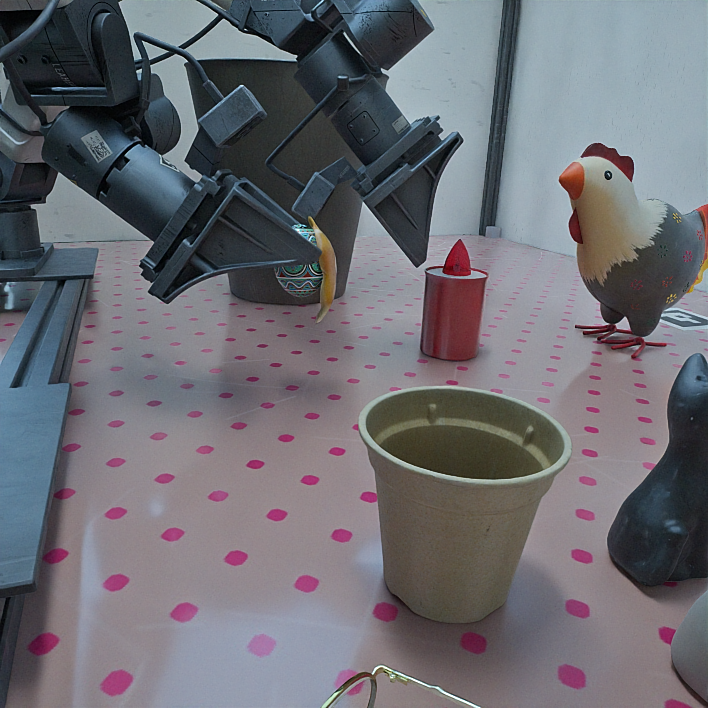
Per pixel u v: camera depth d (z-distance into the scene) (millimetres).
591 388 523
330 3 467
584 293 898
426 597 248
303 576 278
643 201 607
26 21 349
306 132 676
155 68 1121
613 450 411
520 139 1370
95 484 345
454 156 1426
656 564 268
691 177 960
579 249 620
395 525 245
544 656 237
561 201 1260
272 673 225
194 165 416
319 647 238
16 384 394
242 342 607
